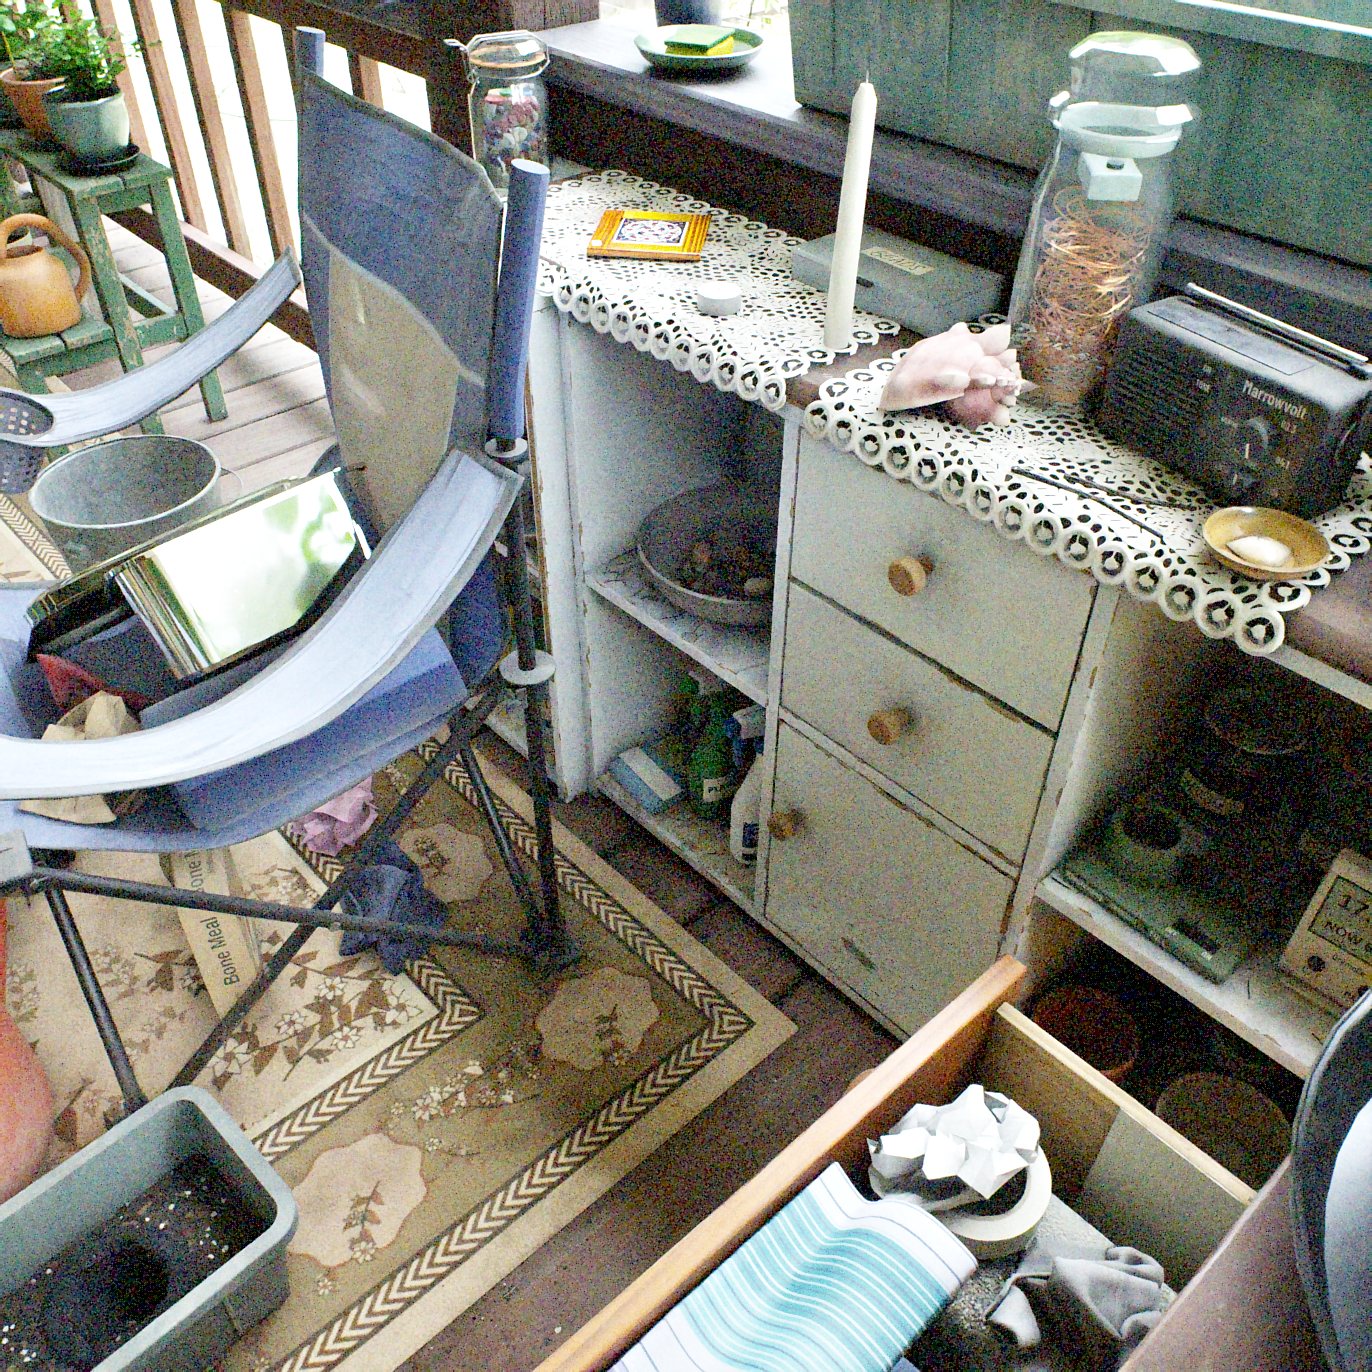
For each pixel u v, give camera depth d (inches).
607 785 61.40
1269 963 37.89
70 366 83.88
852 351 40.14
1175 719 42.01
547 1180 46.84
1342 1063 20.13
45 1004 52.80
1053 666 35.78
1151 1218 31.85
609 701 59.49
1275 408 30.74
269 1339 42.41
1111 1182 32.48
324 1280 43.95
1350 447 30.45
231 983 50.40
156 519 64.01
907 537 37.96
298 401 95.47
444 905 56.40
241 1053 51.01
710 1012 52.64
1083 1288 27.39
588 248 45.87
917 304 40.82
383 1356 41.99
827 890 50.19
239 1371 41.62
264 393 96.47
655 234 47.04
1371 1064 20.80
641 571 53.79
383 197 44.34
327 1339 42.40
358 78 75.45
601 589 53.29
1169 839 40.09
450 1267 44.31
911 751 42.31
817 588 42.29
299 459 88.66
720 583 51.09
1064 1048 32.66
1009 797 39.62
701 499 53.84
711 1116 49.21
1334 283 33.68
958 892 43.76
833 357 39.74
